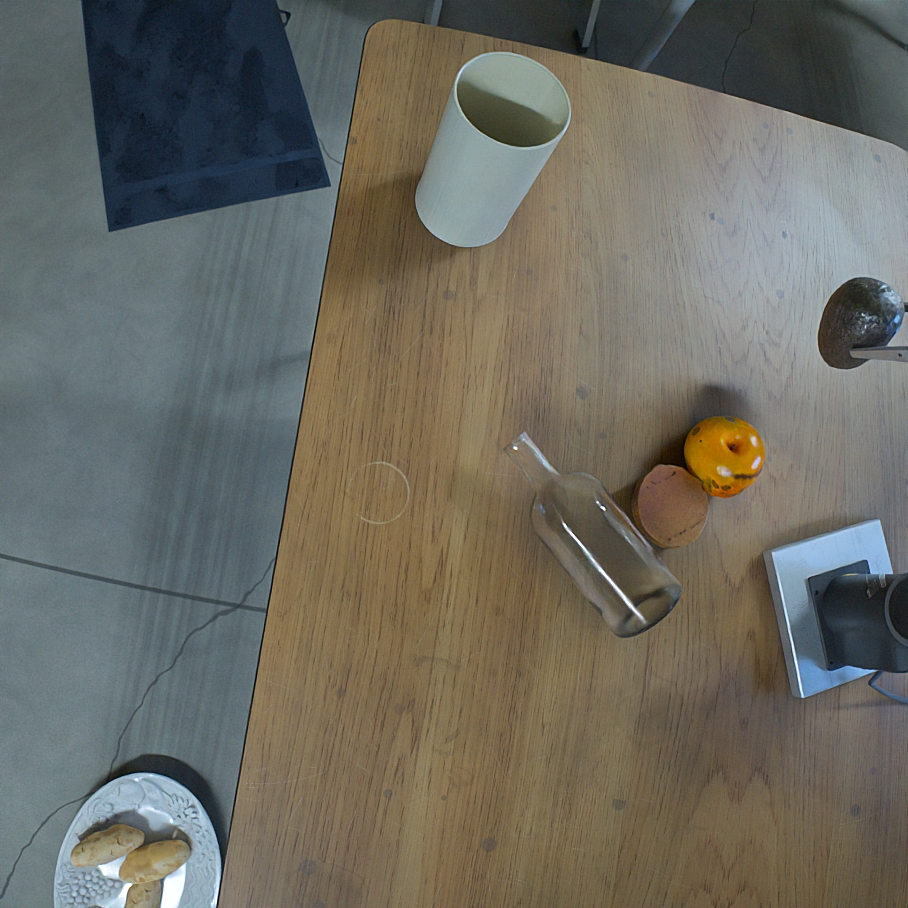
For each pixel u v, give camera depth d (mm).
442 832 538
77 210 1499
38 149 1541
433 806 544
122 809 1148
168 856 1084
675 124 749
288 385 1406
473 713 568
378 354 657
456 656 582
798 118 765
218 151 1550
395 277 679
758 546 615
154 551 1305
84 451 1353
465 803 545
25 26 1646
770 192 730
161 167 1533
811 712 570
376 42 761
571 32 1700
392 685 574
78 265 1463
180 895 1115
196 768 1193
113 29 1645
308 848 531
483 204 606
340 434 634
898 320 523
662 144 740
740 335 677
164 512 1327
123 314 1435
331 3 1690
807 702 573
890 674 581
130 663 1244
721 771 555
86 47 1625
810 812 543
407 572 602
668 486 600
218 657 1254
